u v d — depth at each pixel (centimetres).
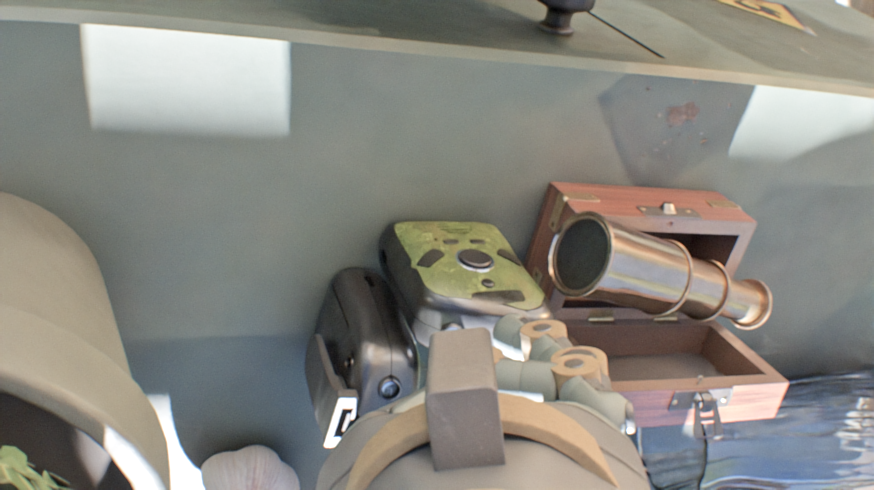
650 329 39.0
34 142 29.3
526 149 36.1
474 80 33.5
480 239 34.1
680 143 38.7
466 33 38.9
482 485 15.1
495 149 35.6
